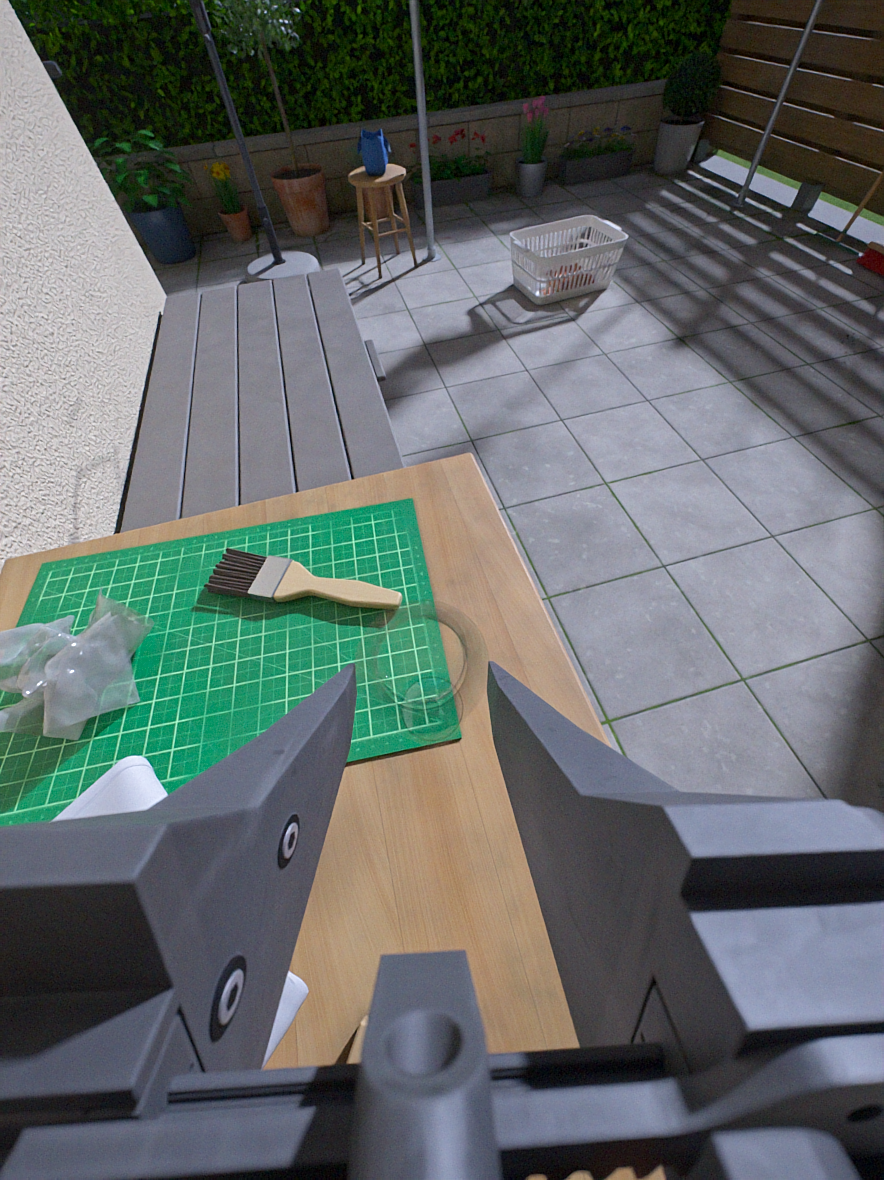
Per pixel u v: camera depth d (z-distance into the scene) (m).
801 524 1.476
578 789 0.070
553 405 1.908
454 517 0.533
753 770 1.065
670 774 1.069
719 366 2.006
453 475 0.574
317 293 1.263
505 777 0.107
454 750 0.382
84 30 2.594
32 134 0.879
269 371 1.044
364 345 1.091
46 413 0.711
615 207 3.162
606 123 3.400
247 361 1.074
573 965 0.075
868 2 2.381
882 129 2.541
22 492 0.621
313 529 0.530
